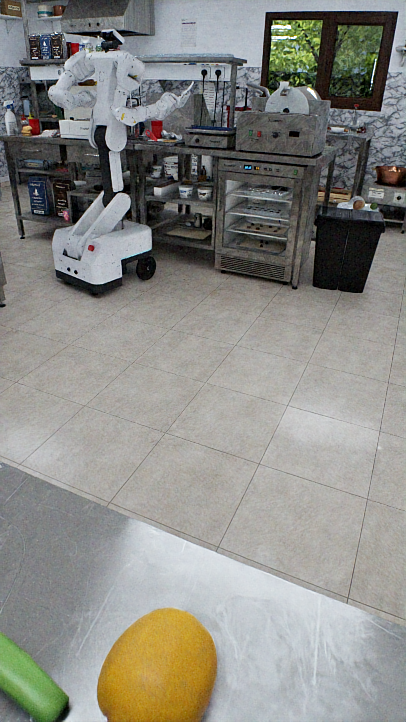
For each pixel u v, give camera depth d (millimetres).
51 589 388
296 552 1439
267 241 3560
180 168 4051
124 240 3025
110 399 2111
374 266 3772
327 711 312
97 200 3126
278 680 330
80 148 3457
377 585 1342
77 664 336
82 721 303
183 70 3240
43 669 332
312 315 2930
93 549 424
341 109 4891
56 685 311
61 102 2778
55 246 3146
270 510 1583
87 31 4965
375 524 1537
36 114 3944
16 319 2784
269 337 2662
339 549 1451
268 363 2415
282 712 311
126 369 2332
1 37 5582
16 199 3993
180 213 4246
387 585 1342
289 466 1769
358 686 326
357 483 1698
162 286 3278
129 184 3801
